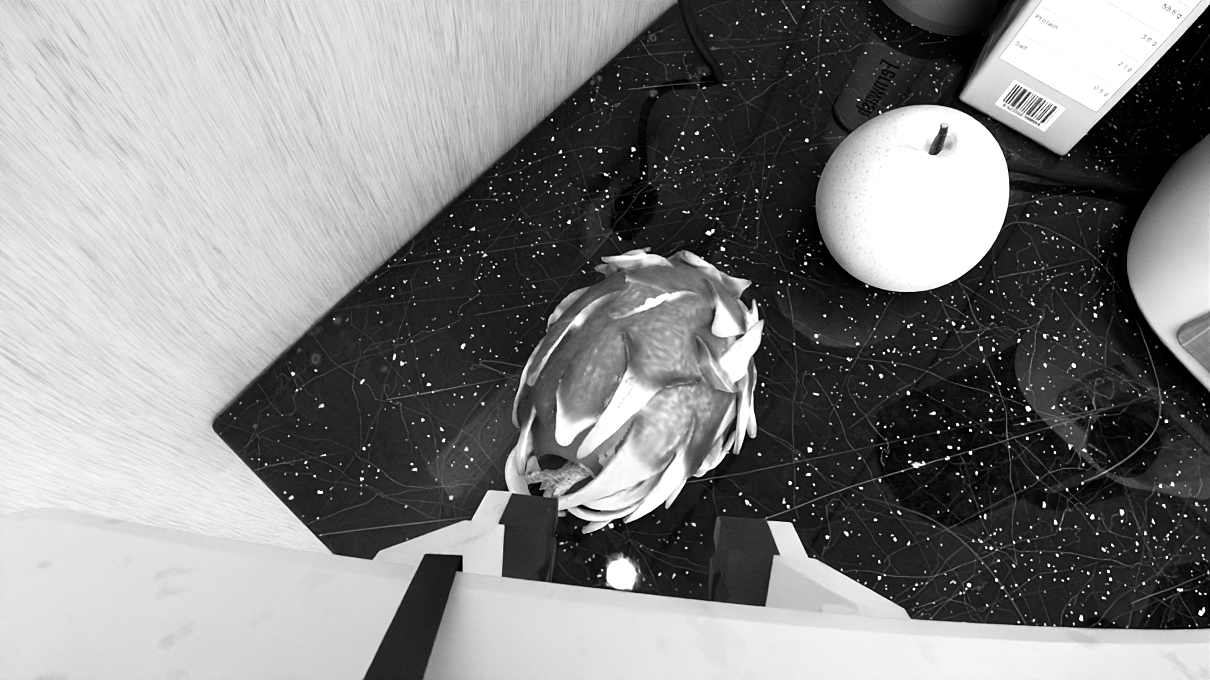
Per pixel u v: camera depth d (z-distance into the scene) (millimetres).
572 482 241
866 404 312
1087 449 307
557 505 137
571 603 84
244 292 263
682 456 230
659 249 338
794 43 396
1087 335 331
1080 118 347
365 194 286
